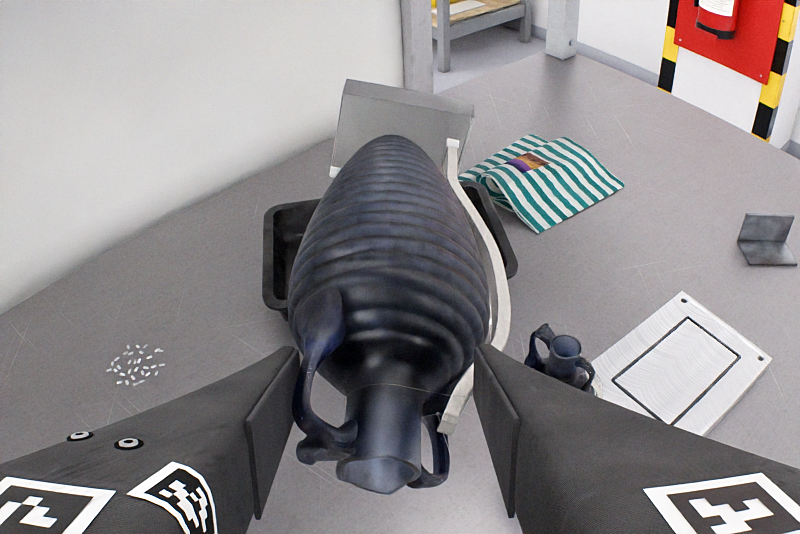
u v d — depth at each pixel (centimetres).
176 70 69.5
